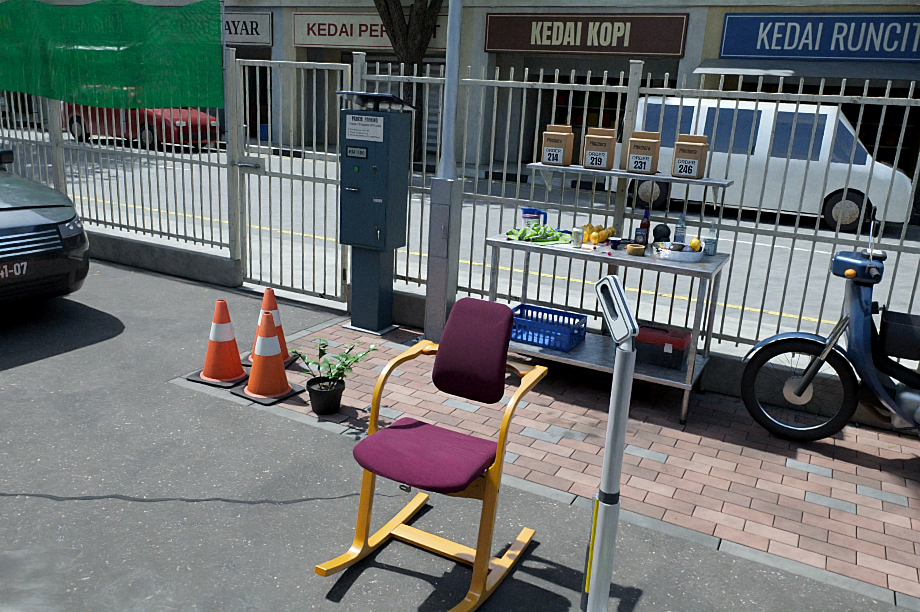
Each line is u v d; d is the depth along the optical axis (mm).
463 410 4125
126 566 2640
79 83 6736
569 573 2743
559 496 3274
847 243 4133
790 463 3724
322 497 3154
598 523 2159
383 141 4941
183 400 4033
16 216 4791
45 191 5328
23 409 3818
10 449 3409
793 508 3300
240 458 3443
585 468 3551
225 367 4290
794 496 3400
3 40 7032
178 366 4509
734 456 3761
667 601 2621
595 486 3382
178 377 4342
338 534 2898
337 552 2784
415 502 3080
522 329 4542
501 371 2665
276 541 2831
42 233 4811
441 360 2765
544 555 2842
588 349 4513
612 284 2041
